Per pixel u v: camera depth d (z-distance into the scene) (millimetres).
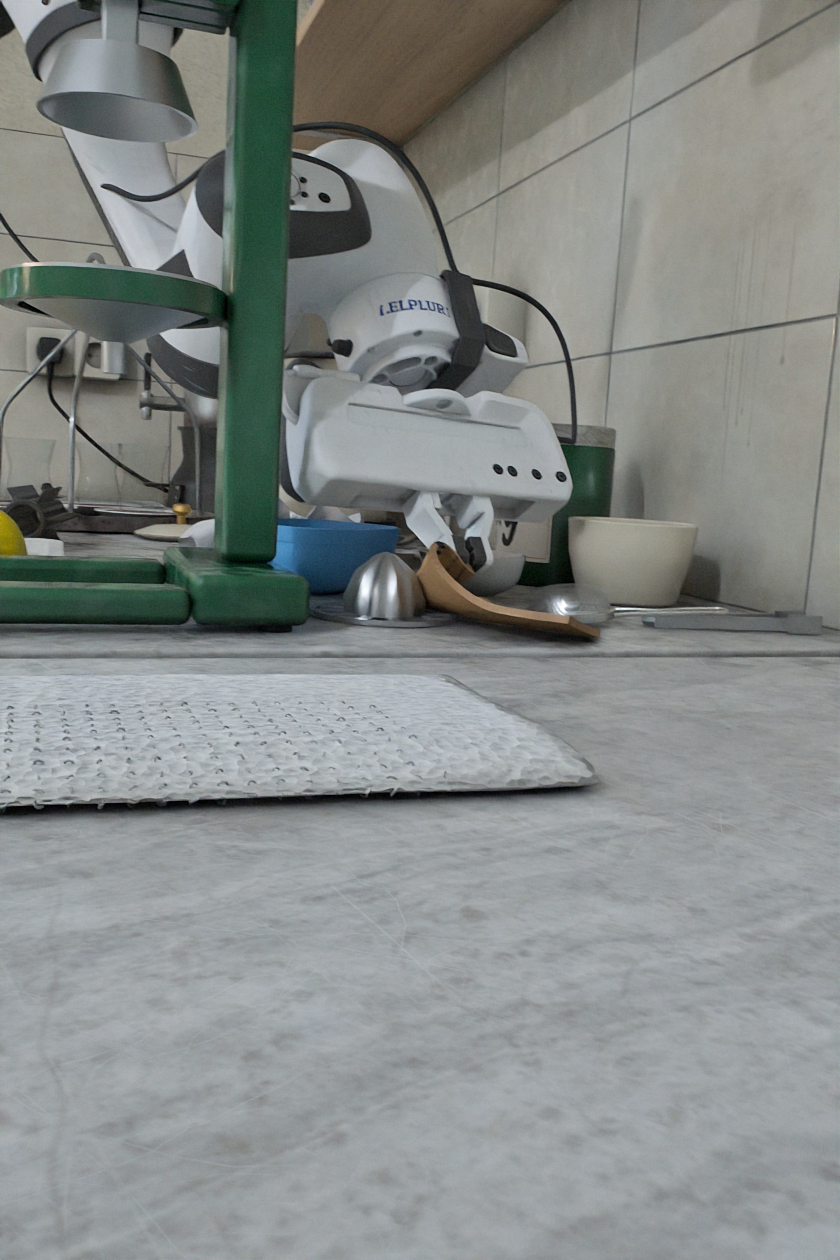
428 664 489
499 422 715
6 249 1615
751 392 772
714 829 279
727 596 798
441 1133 145
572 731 377
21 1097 147
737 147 791
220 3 550
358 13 1117
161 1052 160
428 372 719
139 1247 121
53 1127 141
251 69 560
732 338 795
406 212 719
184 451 1518
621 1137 146
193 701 343
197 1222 125
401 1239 124
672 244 873
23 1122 142
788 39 736
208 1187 131
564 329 1058
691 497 844
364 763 294
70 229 1639
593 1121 149
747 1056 169
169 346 743
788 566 732
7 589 504
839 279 686
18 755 278
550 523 840
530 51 1139
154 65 537
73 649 479
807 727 404
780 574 740
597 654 560
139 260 770
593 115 1004
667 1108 153
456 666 488
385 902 220
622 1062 165
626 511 941
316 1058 161
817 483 705
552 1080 159
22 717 314
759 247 765
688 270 851
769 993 190
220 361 606
